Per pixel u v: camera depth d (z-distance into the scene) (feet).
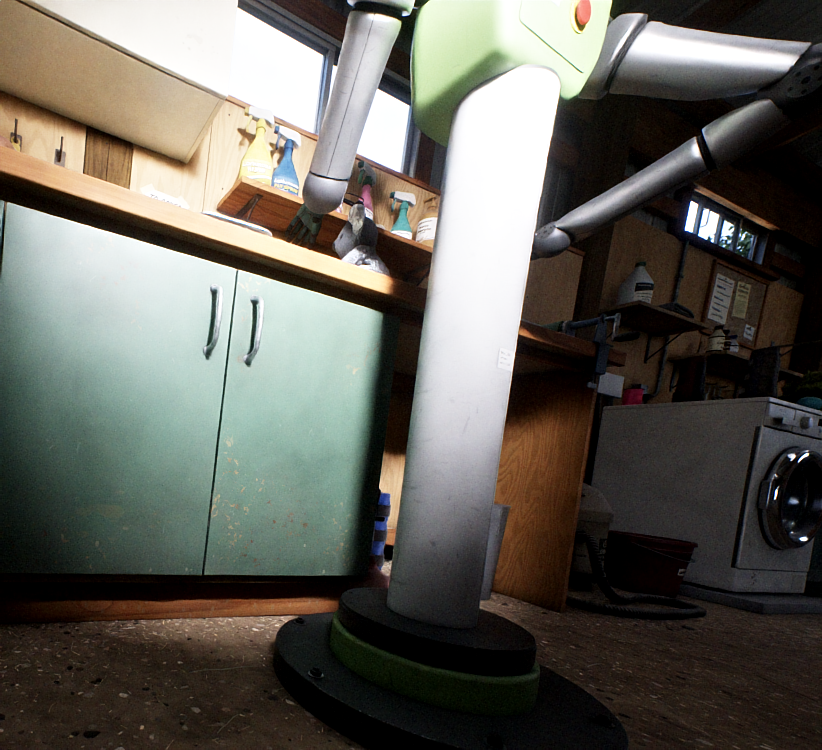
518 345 4.399
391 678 2.362
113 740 1.952
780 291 10.612
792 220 10.363
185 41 3.830
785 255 10.923
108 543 2.999
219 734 2.078
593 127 7.792
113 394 2.932
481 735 2.039
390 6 2.520
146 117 4.352
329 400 3.556
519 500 5.475
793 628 5.751
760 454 6.579
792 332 10.971
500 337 2.452
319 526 3.619
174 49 3.802
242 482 3.331
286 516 3.496
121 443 2.977
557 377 5.213
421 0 2.636
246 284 3.214
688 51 2.689
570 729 2.199
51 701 2.193
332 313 3.501
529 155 2.412
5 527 2.756
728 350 8.646
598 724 2.288
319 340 3.477
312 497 3.571
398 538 2.744
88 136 4.574
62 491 2.863
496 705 2.232
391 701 2.248
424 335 2.697
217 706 2.312
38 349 2.742
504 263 2.431
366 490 3.766
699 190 9.202
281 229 5.397
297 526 3.541
